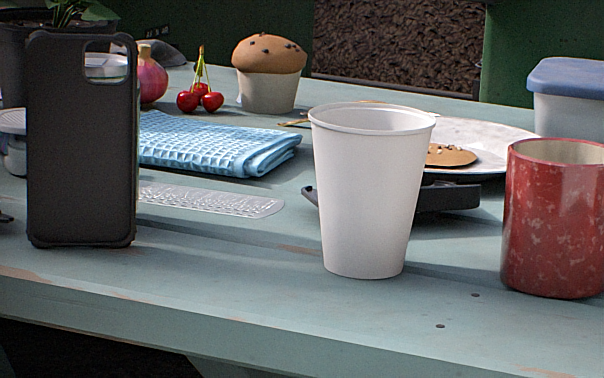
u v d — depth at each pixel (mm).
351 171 1097
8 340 3031
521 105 2308
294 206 1298
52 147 1134
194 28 2948
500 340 1031
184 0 2893
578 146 1155
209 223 1237
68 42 1113
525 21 2271
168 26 2853
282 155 1425
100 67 1163
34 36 1099
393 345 1017
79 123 1133
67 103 1126
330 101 1690
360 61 4926
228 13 3067
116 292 1079
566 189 1088
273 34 3275
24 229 1191
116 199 1157
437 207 1259
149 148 1382
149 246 1172
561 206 1093
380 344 1019
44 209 1148
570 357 1010
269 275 1126
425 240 1232
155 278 1104
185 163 1372
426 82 4910
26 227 1143
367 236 1116
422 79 4910
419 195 1250
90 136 1138
